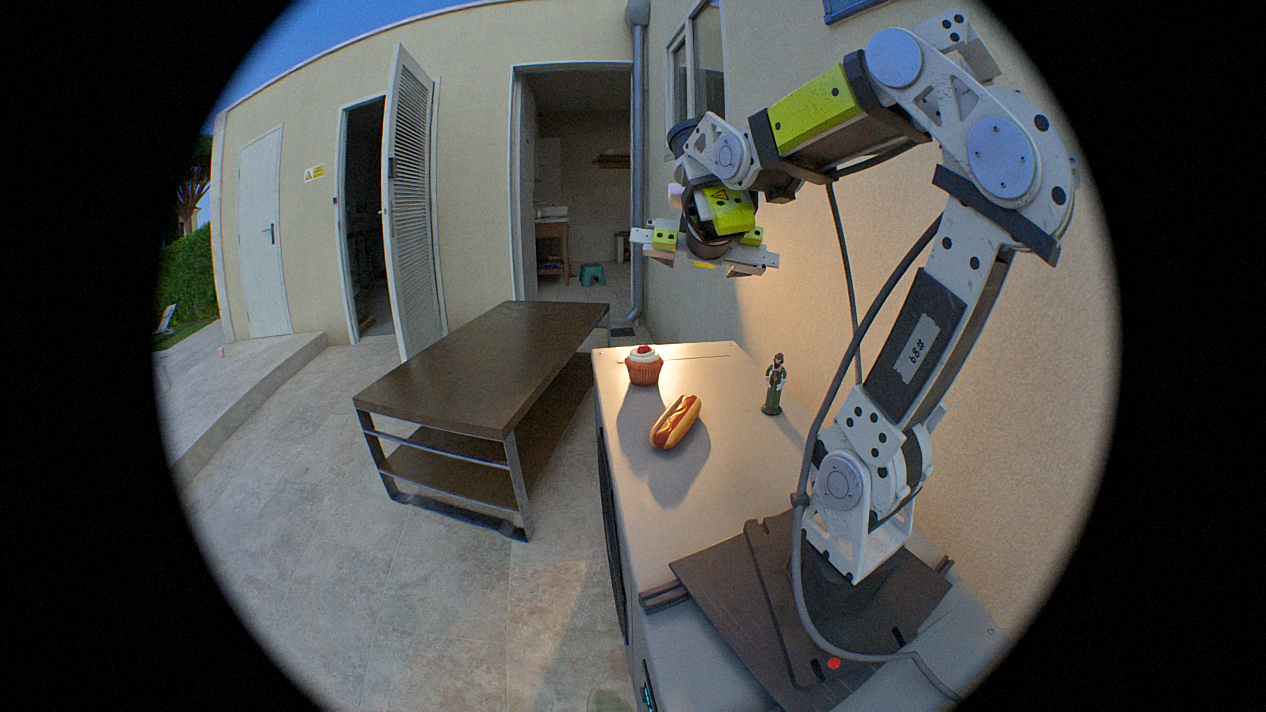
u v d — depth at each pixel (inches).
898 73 5.14
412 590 32.00
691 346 37.62
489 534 43.00
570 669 26.19
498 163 97.24
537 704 21.66
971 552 13.41
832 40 21.85
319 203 87.57
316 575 28.33
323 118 76.84
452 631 28.14
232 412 50.01
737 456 21.31
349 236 162.89
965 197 4.98
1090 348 6.99
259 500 35.56
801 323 35.66
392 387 43.03
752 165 11.24
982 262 4.99
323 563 30.70
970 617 7.62
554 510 48.36
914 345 6.79
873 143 8.68
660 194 89.12
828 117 7.69
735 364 33.56
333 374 84.18
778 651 8.89
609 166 223.80
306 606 23.06
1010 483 11.75
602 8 83.54
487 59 84.39
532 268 139.49
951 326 5.82
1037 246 3.59
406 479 42.66
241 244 81.01
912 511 9.16
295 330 99.19
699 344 38.13
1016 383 12.28
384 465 44.11
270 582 23.01
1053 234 3.27
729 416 25.50
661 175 86.57
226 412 47.44
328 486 44.94
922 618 8.21
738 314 50.89
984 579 11.48
